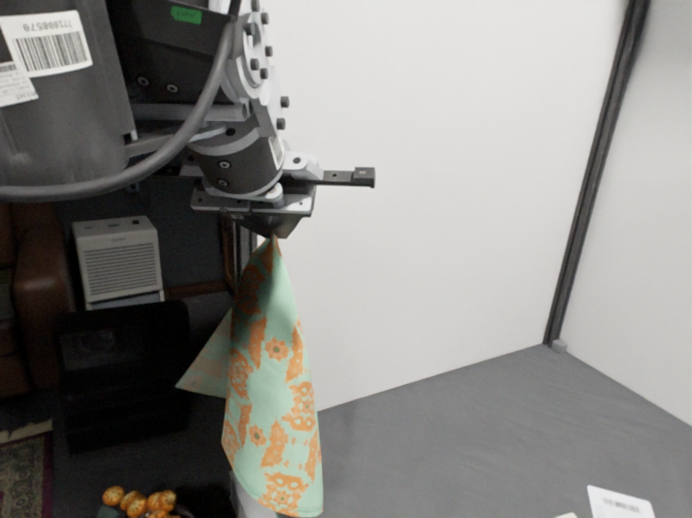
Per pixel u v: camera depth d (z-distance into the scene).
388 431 0.668
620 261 0.777
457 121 0.629
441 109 0.610
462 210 0.691
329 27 0.506
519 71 0.648
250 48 0.226
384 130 0.582
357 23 0.518
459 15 0.574
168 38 0.209
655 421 0.723
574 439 0.676
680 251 0.698
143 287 2.428
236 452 0.470
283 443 0.437
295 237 0.577
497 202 0.719
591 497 0.585
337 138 0.556
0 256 2.117
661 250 0.720
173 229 2.782
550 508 0.567
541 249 0.809
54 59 0.173
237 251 0.540
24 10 0.162
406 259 0.674
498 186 0.708
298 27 0.491
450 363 0.804
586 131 0.755
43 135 0.178
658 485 0.610
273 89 0.266
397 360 0.740
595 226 0.806
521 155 0.707
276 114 0.274
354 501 0.559
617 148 0.756
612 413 0.734
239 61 0.220
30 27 0.164
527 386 0.783
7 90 0.167
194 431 1.916
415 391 0.754
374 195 0.609
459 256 0.722
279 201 0.331
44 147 0.179
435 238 0.686
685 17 0.655
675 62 0.672
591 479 0.611
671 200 0.699
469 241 0.721
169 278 2.876
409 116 0.592
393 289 0.683
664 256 0.718
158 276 2.448
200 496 1.638
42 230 2.199
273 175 0.314
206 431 1.920
